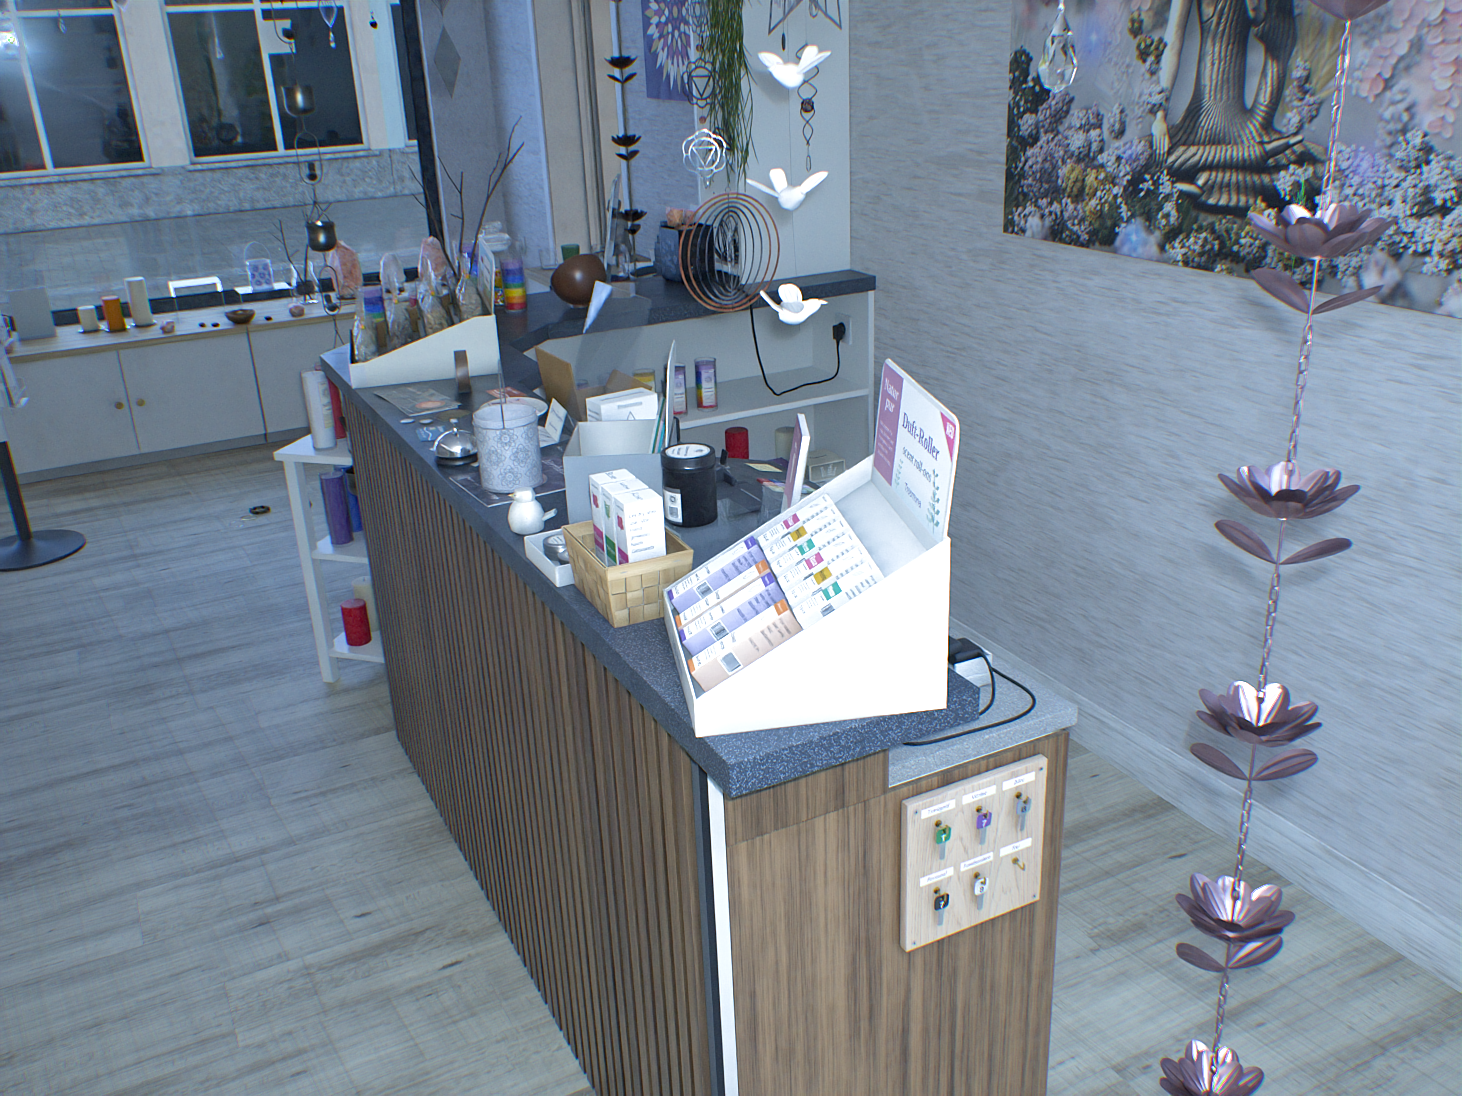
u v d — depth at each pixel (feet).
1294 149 7.590
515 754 7.419
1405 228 7.073
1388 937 8.294
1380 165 7.127
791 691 4.471
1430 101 6.800
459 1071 7.643
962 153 10.490
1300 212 2.936
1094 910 8.742
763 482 7.248
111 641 13.304
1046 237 9.639
